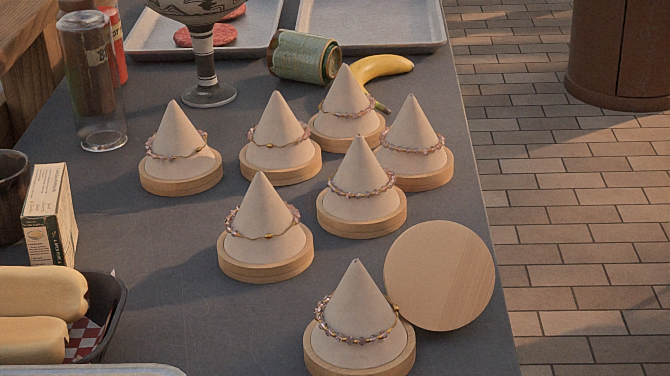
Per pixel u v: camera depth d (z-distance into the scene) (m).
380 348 0.809
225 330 0.890
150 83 1.420
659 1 3.149
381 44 1.454
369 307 0.805
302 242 0.976
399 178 1.098
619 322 2.316
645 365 2.176
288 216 0.967
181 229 1.051
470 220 1.044
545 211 2.783
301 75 1.364
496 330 0.874
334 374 0.806
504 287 2.461
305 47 1.351
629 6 3.179
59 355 0.825
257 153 1.132
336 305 0.812
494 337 0.865
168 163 1.112
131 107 1.346
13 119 1.613
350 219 1.017
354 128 1.190
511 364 0.832
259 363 0.847
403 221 1.042
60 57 1.612
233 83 1.407
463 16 4.285
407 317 0.855
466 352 0.848
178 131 1.110
